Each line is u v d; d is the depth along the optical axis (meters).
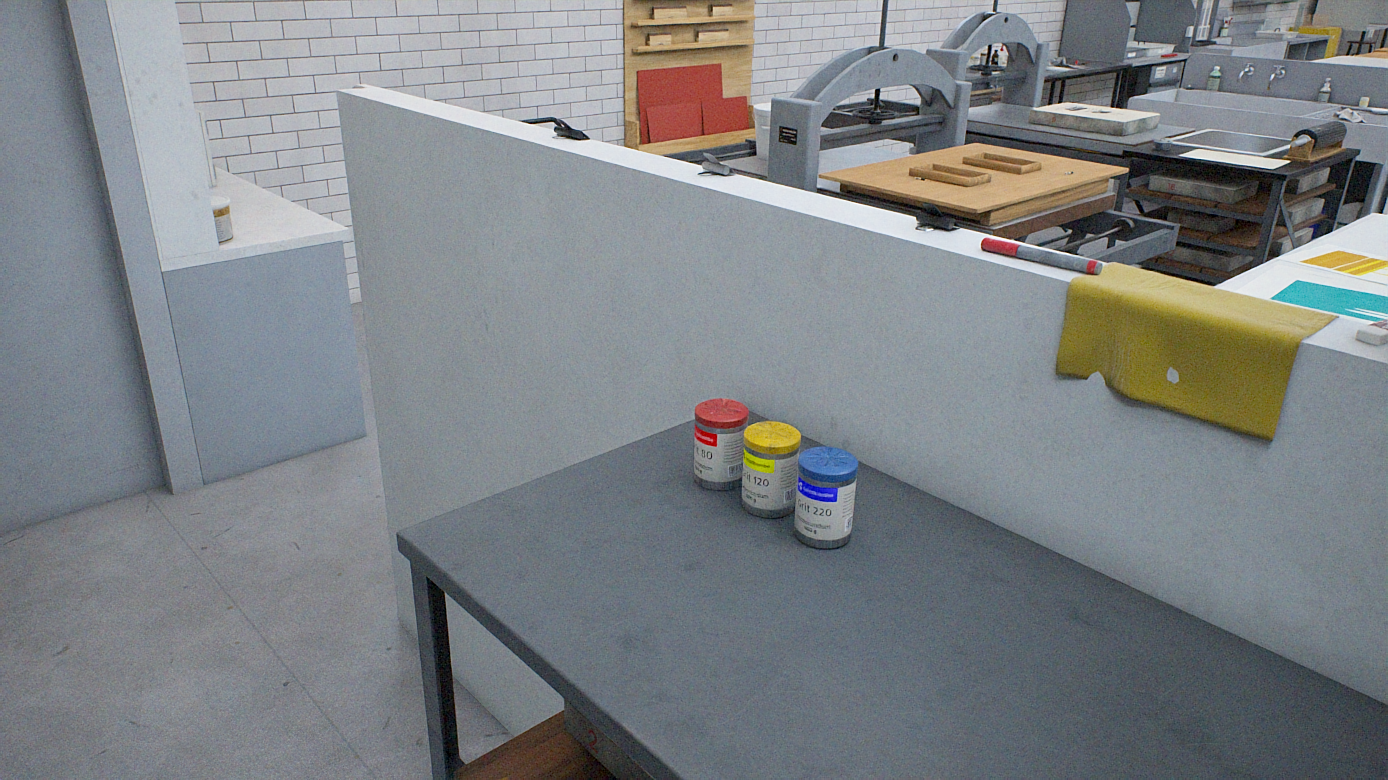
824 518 1.175
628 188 1.636
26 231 3.140
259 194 4.180
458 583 1.119
